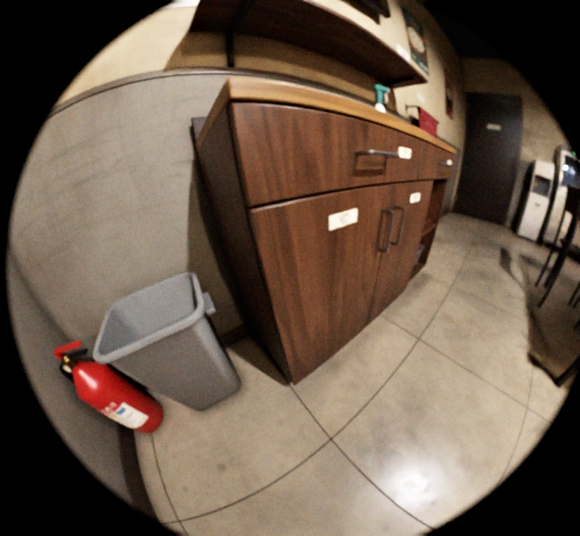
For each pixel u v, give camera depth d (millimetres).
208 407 530
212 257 597
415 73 535
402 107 879
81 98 159
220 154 247
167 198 439
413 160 444
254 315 597
